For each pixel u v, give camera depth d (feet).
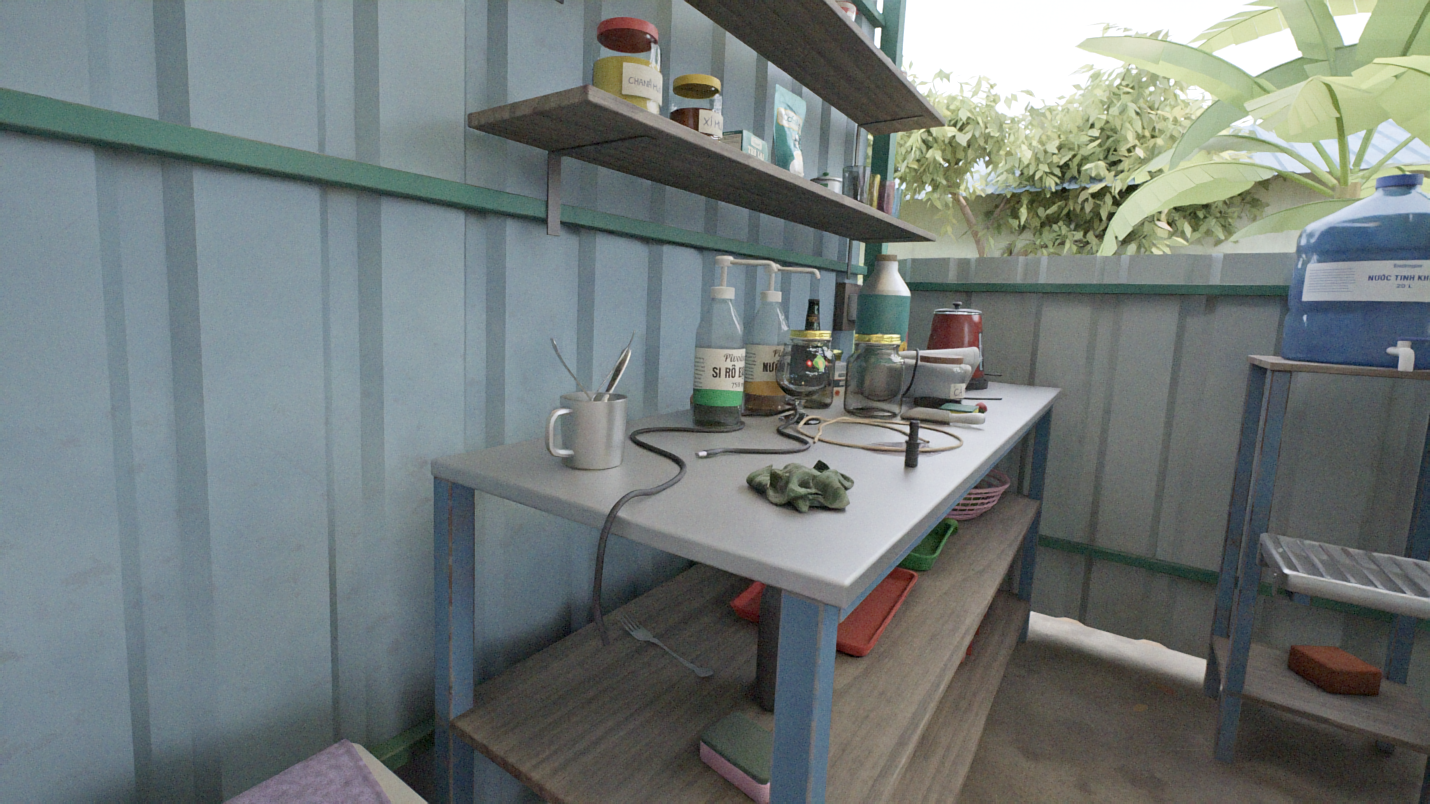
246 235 2.135
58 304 1.780
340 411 2.520
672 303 4.129
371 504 2.635
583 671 2.819
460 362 2.867
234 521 2.191
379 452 2.612
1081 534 5.998
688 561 4.734
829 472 2.083
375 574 2.671
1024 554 5.846
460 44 2.709
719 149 2.947
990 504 5.045
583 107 2.321
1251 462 4.893
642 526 1.788
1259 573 4.217
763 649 2.571
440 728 2.508
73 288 1.802
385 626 2.701
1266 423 4.145
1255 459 5.170
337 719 2.613
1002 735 4.598
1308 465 4.986
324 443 2.413
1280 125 10.964
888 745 2.409
